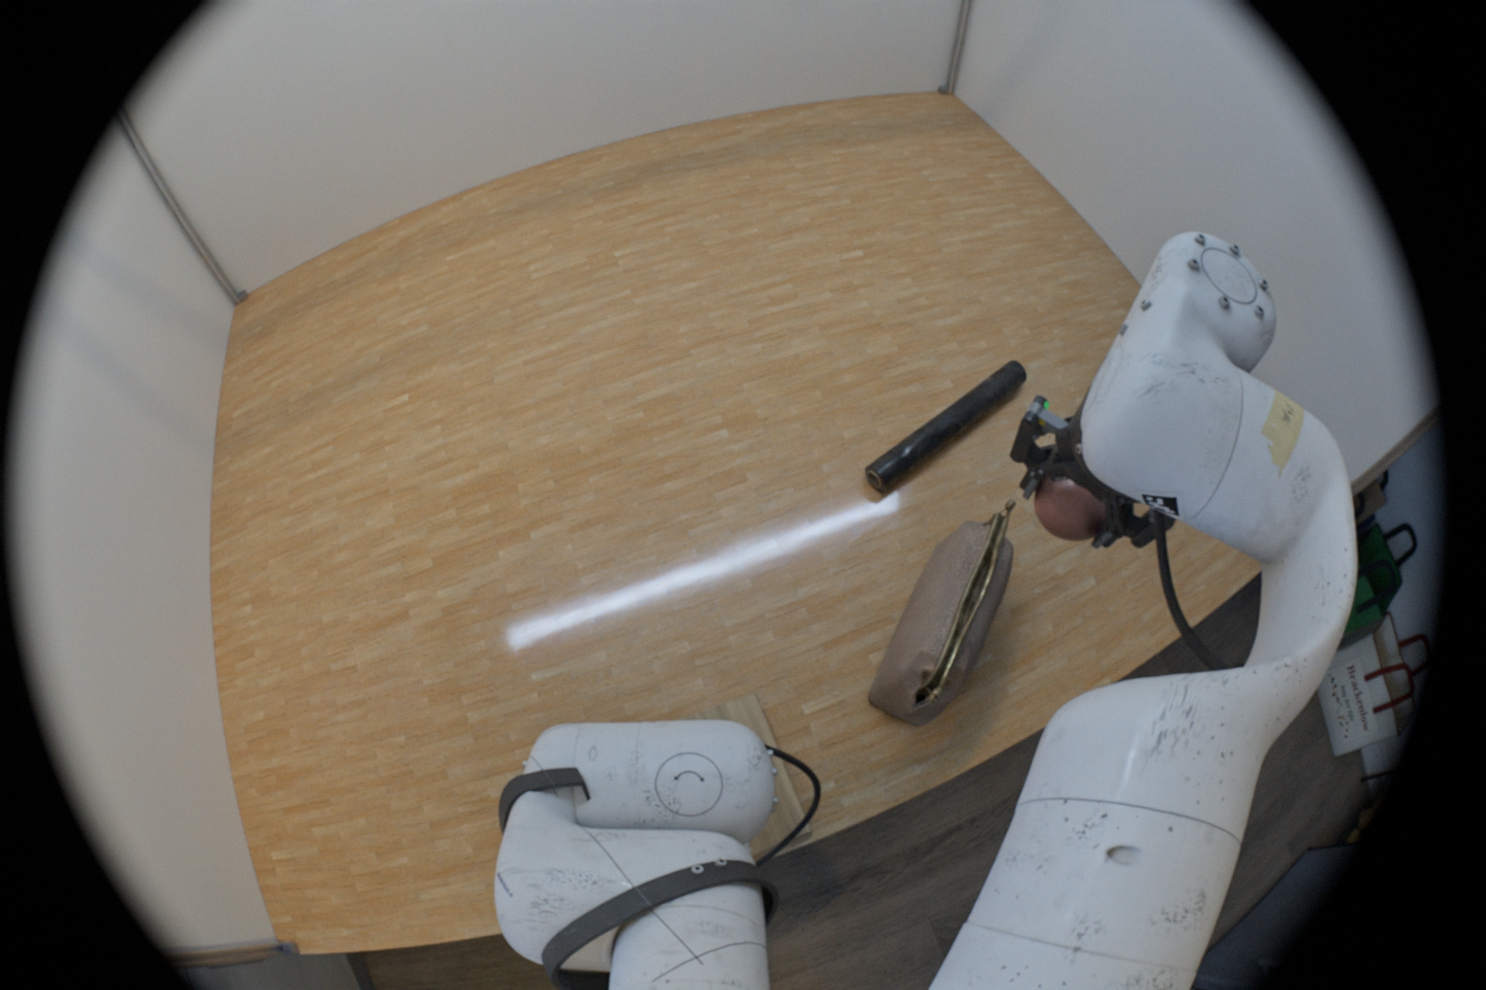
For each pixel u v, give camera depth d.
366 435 0.904
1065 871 0.134
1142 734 0.145
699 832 0.354
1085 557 0.801
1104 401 0.231
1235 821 0.122
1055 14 0.857
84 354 0.535
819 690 0.742
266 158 0.847
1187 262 0.230
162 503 0.711
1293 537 0.195
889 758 0.705
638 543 0.824
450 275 1.040
